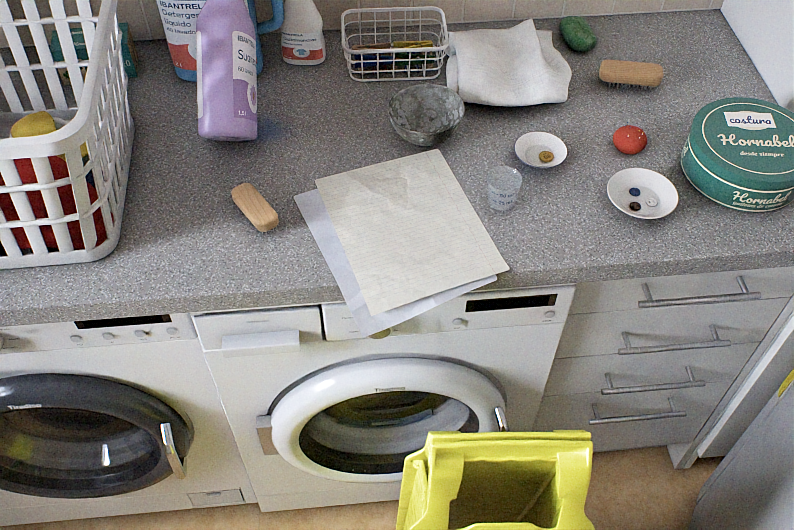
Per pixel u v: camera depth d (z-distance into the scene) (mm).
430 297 1111
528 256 1150
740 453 1571
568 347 1392
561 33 1478
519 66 1376
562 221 1193
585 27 1457
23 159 1107
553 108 1358
